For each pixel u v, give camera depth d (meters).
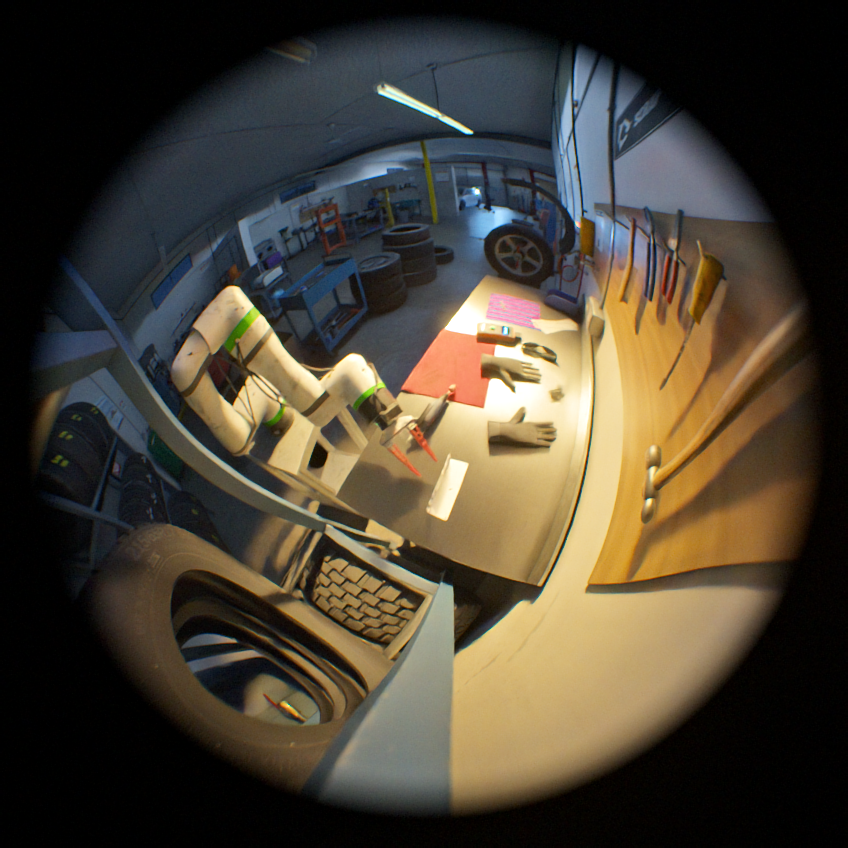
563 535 0.455
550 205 1.867
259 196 2.291
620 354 0.450
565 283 2.299
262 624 0.249
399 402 0.827
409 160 6.096
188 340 0.245
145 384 0.068
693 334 0.082
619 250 0.335
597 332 0.703
